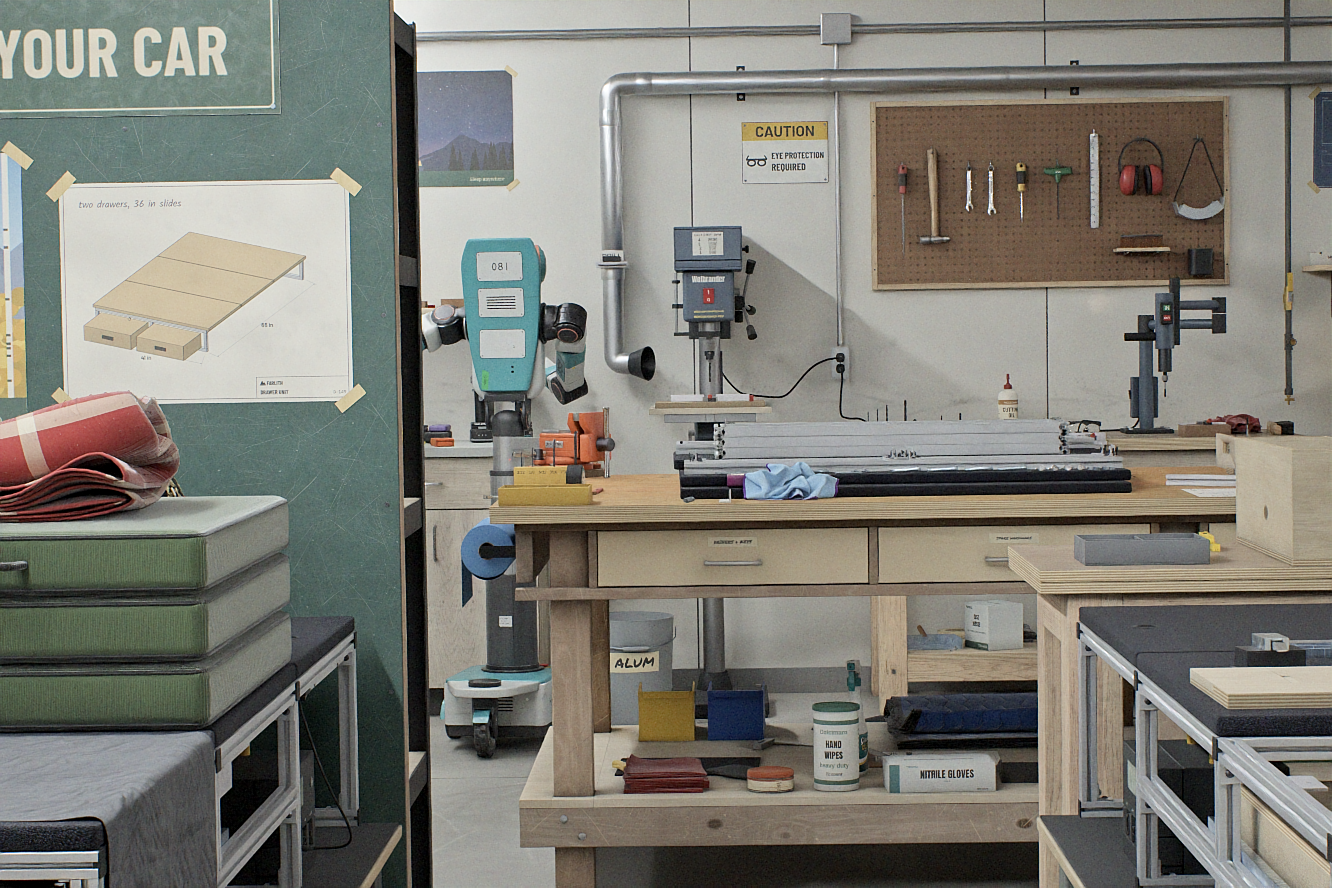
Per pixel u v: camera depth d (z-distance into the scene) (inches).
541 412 383.50
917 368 382.23
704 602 374.08
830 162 381.02
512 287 339.89
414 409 193.83
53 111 174.05
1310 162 379.77
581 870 247.81
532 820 246.15
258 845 135.97
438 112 381.61
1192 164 379.10
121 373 174.86
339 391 174.66
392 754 175.80
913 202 380.07
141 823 107.92
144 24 173.67
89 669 124.52
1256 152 379.84
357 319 174.44
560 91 381.23
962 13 379.67
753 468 255.72
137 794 108.10
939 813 245.44
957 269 380.42
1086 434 355.37
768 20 380.19
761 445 264.45
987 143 379.48
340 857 162.63
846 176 381.07
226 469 175.07
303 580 175.34
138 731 124.67
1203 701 129.08
